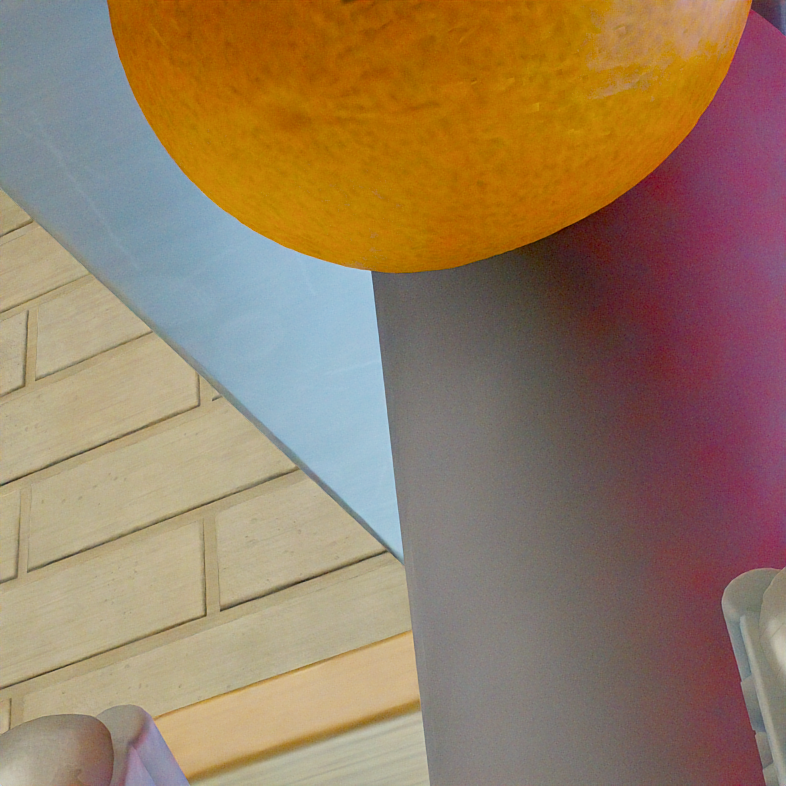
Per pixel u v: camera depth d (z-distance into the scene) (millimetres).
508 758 189
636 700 182
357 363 328
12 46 258
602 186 187
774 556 188
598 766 180
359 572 694
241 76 174
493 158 176
